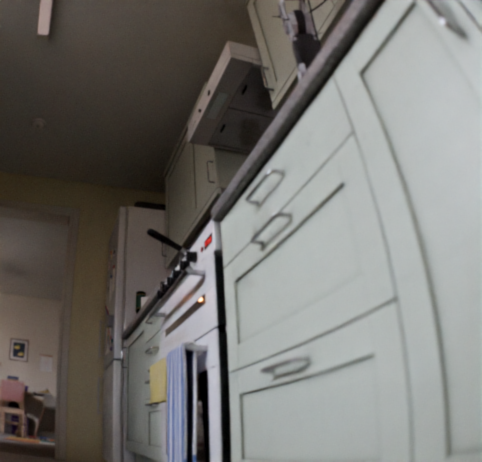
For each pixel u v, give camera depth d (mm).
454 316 390
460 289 388
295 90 782
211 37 2357
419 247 461
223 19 2232
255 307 928
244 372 910
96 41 2366
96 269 3385
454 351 377
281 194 859
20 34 2260
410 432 402
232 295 1047
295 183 806
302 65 969
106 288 3302
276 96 1495
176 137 3212
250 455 813
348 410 546
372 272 549
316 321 672
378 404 485
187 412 1084
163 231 3011
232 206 1127
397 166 523
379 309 521
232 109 1903
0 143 3194
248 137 2084
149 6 2150
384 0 538
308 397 659
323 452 575
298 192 796
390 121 545
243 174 1007
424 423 383
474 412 319
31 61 2467
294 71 1364
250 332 932
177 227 2727
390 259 514
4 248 5348
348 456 513
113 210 3686
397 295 489
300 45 992
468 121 392
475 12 349
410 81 499
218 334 1061
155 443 1607
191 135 2079
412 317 453
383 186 545
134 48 2430
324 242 697
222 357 1033
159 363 1318
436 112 449
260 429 798
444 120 434
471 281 372
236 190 1057
